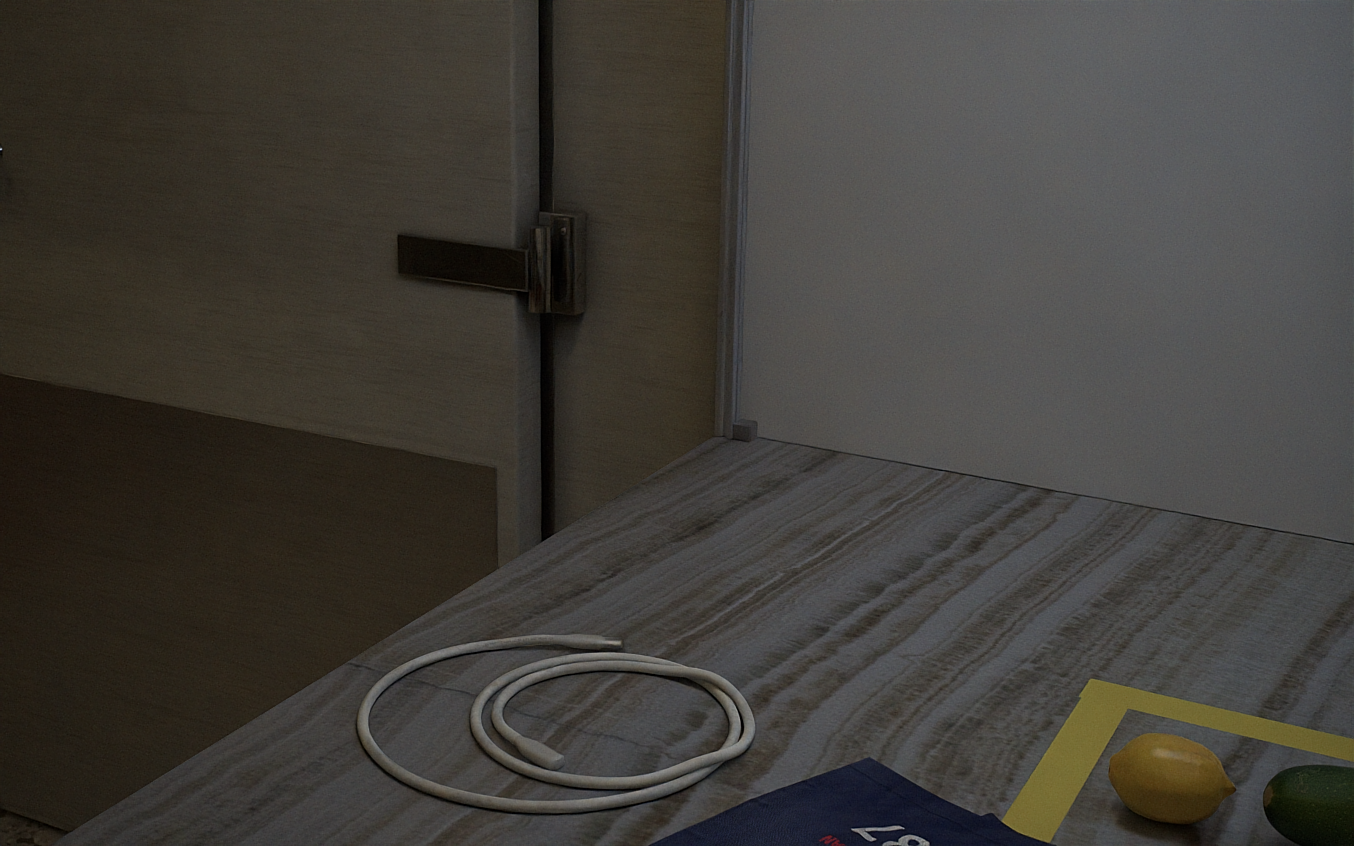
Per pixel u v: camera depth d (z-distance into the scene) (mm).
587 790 1027
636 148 1901
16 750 2577
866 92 1532
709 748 1079
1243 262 1414
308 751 1068
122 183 2169
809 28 1542
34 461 2384
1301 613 1294
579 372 2017
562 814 1001
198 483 2250
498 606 1284
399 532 2115
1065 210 1474
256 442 2183
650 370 1972
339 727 1098
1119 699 1152
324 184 2023
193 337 2186
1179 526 1466
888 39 1509
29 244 2275
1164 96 1408
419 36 1907
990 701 1147
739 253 1620
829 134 1560
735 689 1132
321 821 989
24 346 2333
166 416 2243
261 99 2032
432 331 2010
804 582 1337
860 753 1076
